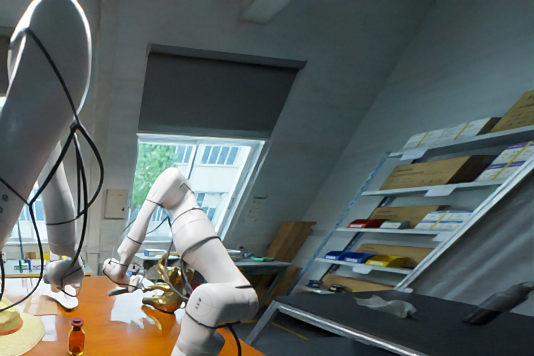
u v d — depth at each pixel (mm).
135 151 1853
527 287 840
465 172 1364
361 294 1337
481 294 1157
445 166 1395
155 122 1741
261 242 2558
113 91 1612
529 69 1270
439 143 1378
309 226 2293
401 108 1731
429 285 1312
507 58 1328
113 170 1914
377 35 1625
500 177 1236
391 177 1620
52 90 196
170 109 1706
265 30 1531
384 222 1648
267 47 1584
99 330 825
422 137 1473
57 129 223
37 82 188
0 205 235
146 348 710
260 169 2075
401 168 1573
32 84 188
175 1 1399
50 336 781
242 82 1671
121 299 1148
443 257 1261
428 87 1605
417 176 1504
